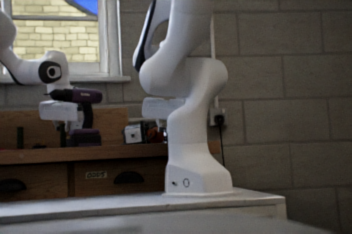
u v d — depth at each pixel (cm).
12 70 170.3
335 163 226.8
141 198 119.8
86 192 151.1
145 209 99.9
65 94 163.2
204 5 113.3
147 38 140.8
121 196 131.5
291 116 226.1
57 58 174.4
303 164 224.1
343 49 234.5
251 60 226.1
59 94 161.8
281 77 227.6
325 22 234.6
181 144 119.9
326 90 230.6
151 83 120.5
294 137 225.0
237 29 226.9
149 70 120.3
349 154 228.5
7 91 205.7
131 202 109.0
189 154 118.5
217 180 112.9
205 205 101.6
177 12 114.8
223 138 219.2
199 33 116.3
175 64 118.9
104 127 205.8
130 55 216.5
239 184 217.7
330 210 223.7
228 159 218.3
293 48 230.4
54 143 201.5
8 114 199.8
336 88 231.6
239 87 223.5
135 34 218.1
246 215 40.3
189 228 34.1
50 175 149.9
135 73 215.9
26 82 171.8
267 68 227.0
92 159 147.1
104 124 205.9
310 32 232.9
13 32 152.8
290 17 232.0
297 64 229.7
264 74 226.4
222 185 113.4
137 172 154.5
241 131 221.1
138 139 191.5
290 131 225.1
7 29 150.3
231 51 224.9
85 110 167.8
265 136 222.7
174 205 100.8
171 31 118.1
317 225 221.7
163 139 174.1
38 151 144.7
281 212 103.6
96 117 205.7
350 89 232.7
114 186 152.8
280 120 224.9
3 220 96.1
